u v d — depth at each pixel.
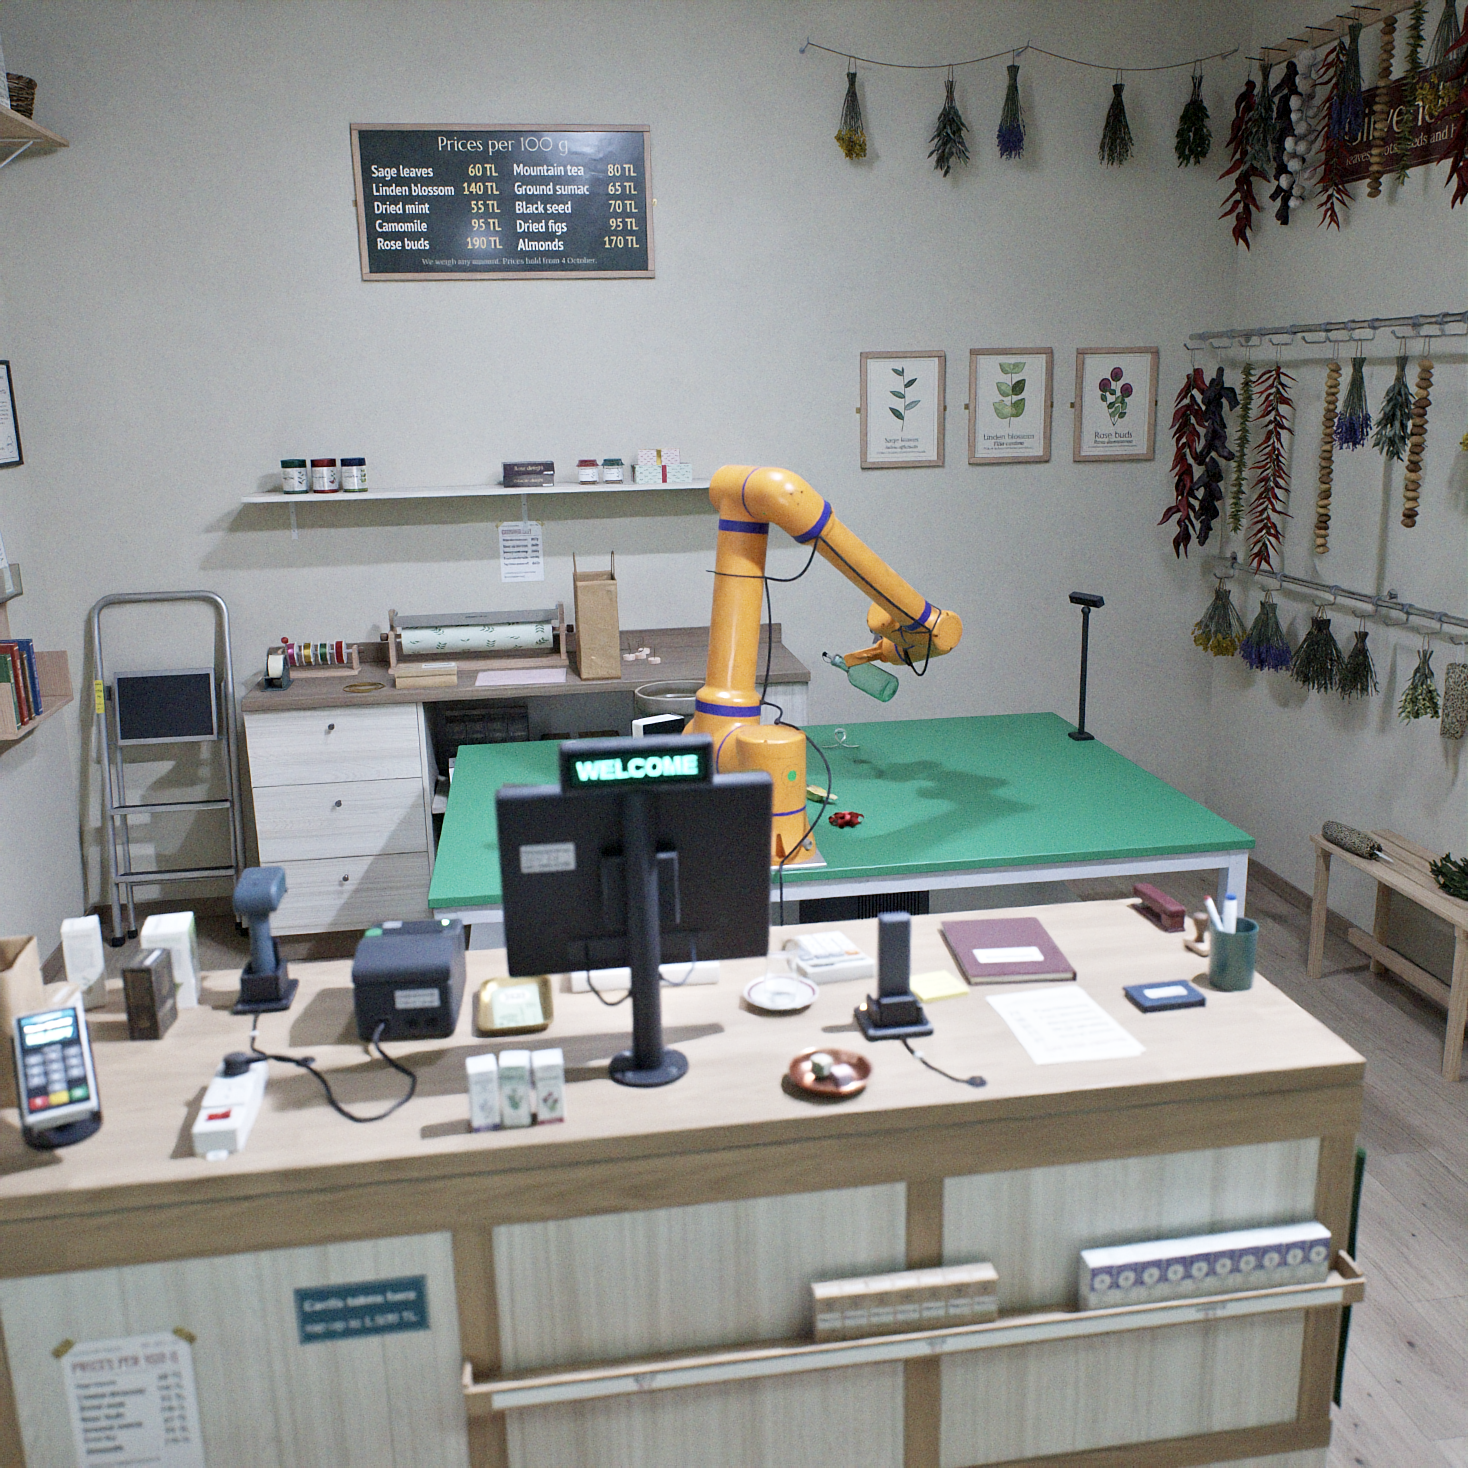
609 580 4.625
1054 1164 1.815
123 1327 1.671
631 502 4.824
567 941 1.883
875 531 4.982
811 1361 1.759
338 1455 1.757
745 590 3.149
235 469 4.598
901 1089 1.801
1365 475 4.271
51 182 4.319
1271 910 4.769
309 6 4.316
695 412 4.786
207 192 4.393
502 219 4.538
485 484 4.734
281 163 4.407
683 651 4.869
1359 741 4.381
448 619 4.591
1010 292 4.858
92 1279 1.651
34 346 4.419
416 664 4.457
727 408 4.800
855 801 3.554
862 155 4.674
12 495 4.342
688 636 4.945
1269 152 4.709
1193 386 4.852
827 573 4.990
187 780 4.810
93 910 4.849
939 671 5.142
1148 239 4.889
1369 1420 2.449
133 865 4.850
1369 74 4.139
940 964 2.182
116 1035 2.000
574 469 4.768
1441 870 3.695
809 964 2.133
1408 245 4.003
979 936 2.247
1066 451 5.022
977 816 3.412
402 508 4.710
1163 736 5.344
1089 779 3.703
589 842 1.821
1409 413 3.682
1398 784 4.193
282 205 4.435
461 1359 1.747
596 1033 1.975
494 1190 1.700
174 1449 1.718
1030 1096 1.787
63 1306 1.653
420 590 4.783
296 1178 1.657
